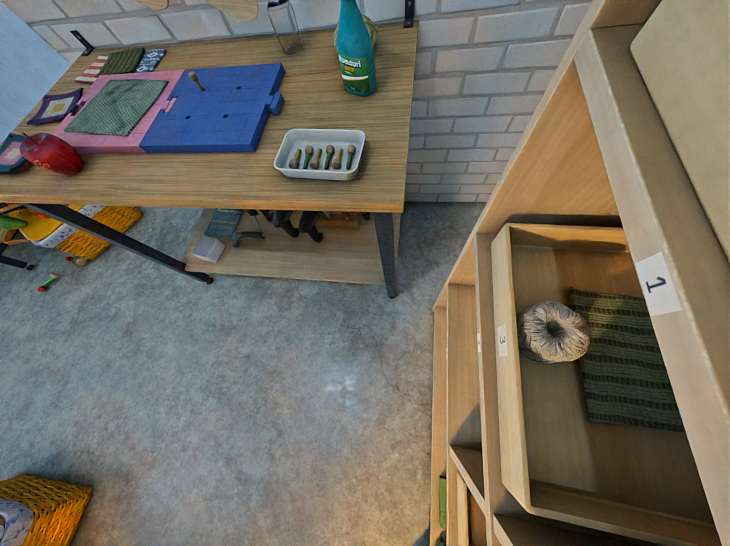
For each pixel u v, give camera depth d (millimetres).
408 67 560
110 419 1079
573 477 303
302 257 1058
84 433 1071
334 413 979
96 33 751
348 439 939
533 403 336
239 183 489
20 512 797
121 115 587
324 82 578
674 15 139
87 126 586
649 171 133
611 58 168
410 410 950
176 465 980
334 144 490
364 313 1116
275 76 577
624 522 252
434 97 807
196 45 718
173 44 737
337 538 836
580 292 372
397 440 919
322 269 1025
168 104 589
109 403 1106
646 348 333
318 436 956
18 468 1051
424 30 652
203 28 704
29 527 809
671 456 300
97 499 970
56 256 1480
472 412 592
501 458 319
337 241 1067
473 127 885
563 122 248
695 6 129
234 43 697
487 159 1005
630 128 145
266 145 521
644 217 128
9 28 1411
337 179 451
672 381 110
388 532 826
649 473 297
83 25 736
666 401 309
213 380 1087
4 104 1406
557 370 347
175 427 1033
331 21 657
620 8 172
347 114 526
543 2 583
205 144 516
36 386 1181
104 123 583
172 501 936
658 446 305
